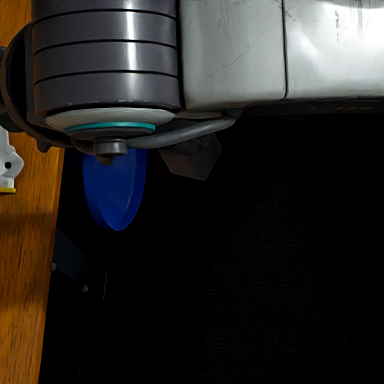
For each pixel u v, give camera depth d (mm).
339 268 1685
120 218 1344
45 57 499
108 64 487
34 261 852
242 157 1712
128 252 1696
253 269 1686
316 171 1708
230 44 505
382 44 523
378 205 1699
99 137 513
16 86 567
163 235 1699
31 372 839
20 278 850
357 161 1710
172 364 1670
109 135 509
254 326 1673
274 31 509
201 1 509
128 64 489
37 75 506
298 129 1718
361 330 1671
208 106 514
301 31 513
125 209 1357
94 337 1677
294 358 1665
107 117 494
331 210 1699
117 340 1676
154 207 1706
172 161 612
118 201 1357
